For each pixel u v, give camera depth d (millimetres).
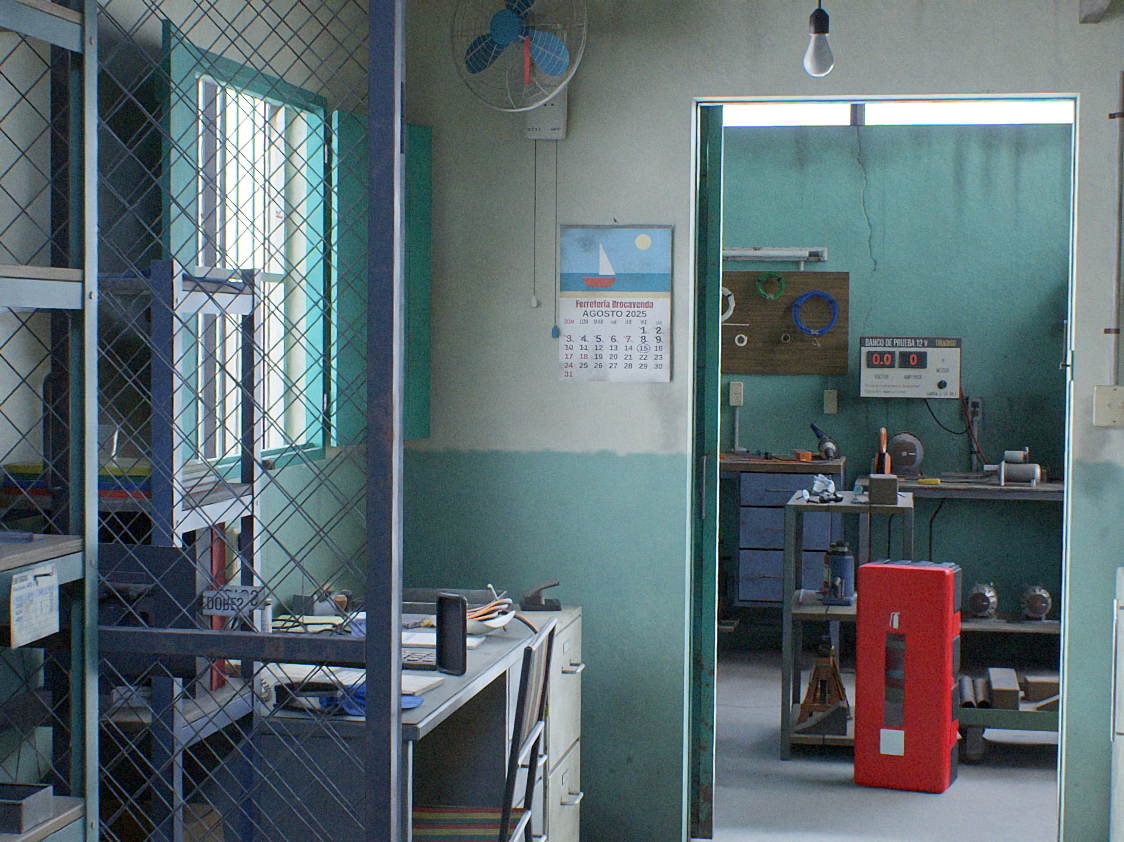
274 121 4824
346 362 4838
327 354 4834
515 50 5211
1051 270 8419
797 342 8617
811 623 8629
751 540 8119
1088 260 4962
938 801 5898
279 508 4492
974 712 6337
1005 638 8525
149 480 3015
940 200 8493
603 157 5180
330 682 3390
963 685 6667
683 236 5150
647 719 5226
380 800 2483
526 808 3968
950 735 6041
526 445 5254
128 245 3608
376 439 2463
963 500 8532
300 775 3371
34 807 2341
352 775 3353
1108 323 4960
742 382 8688
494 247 5246
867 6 5035
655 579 5205
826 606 6560
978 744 6395
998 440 8493
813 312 8598
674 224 5153
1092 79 4940
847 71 5052
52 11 2331
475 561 5294
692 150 5166
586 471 5227
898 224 8531
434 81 5256
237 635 2509
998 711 6323
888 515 8595
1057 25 4950
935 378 8334
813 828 5564
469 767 4153
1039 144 8405
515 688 4212
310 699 3530
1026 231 8431
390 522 2464
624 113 5164
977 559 8532
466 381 5277
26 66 3183
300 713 3401
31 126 3205
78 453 2476
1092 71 4939
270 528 4431
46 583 2318
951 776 6078
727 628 8202
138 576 2642
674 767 5219
